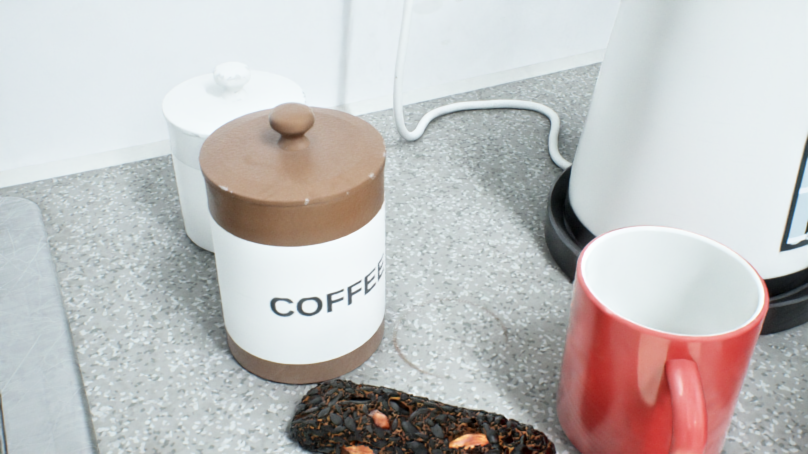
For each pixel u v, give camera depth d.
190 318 0.504
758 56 0.426
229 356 0.479
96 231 0.572
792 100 0.436
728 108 0.441
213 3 0.619
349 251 0.421
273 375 0.459
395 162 0.649
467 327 0.501
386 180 0.629
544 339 0.494
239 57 0.650
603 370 0.388
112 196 0.606
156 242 0.564
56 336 0.486
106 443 0.431
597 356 0.387
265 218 0.399
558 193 0.582
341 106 0.710
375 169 0.413
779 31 0.419
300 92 0.542
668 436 0.392
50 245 0.560
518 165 0.648
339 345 0.452
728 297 0.416
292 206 0.393
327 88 0.697
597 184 0.509
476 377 0.469
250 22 0.639
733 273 0.408
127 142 0.647
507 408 0.451
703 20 0.428
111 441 0.432
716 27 0.426
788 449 0.435
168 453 0.426
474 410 0.421
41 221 0.578
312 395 0.435
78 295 0.520
